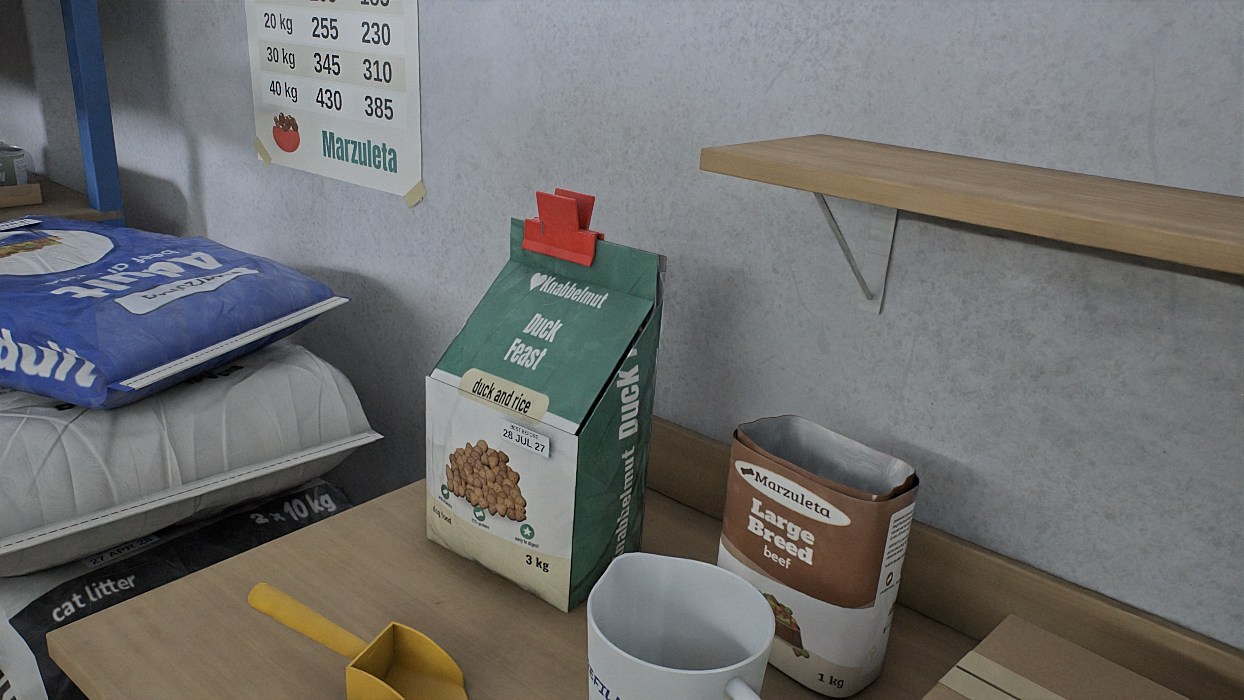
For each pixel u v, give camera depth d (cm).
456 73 122.4
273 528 120.3
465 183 126.2
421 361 141.7
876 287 91.1
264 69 150.0
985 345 86.0
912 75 84.7
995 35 79.5
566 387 86.4
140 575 109.9
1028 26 77.8
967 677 66.0
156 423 104.9
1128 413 79.7
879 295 91.1
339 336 154.4
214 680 78.5
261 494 115.2
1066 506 84.8
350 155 140.8
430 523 98.9
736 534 84.3
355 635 84.9
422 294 137.7
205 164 169.2
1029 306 82.8
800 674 81.7
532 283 95.3
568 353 88.3
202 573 92.1
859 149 82.5
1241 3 68.7
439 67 124.2
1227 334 73.9
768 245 98.2
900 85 85.6
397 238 138.5
